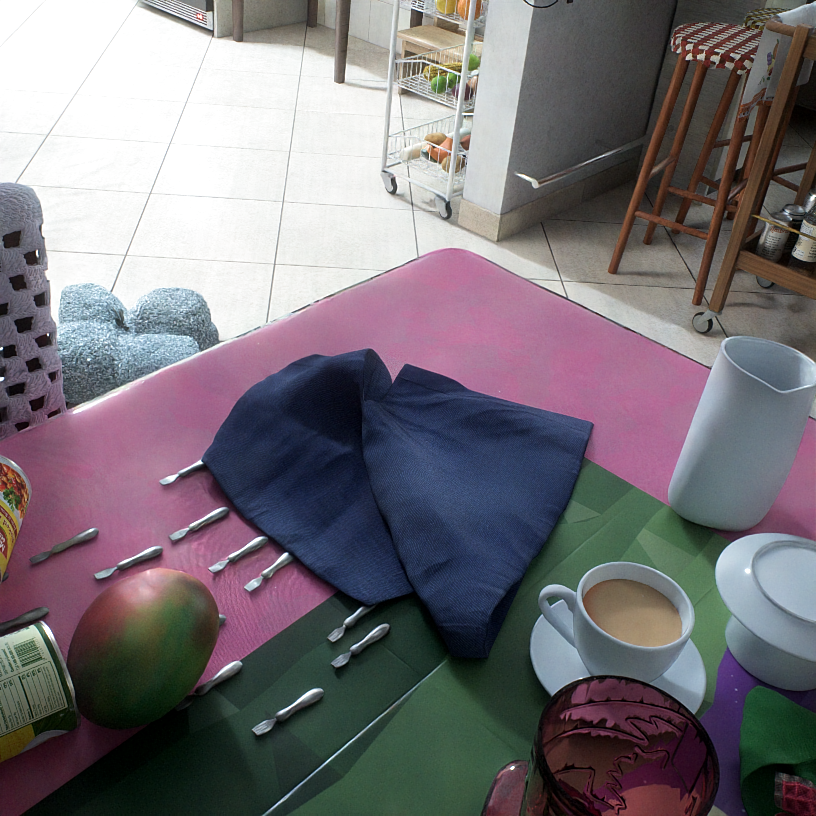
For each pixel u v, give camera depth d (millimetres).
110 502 853
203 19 4492
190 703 691
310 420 954
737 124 2574
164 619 646
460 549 791
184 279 2706
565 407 1030
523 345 1119
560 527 878
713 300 2634
